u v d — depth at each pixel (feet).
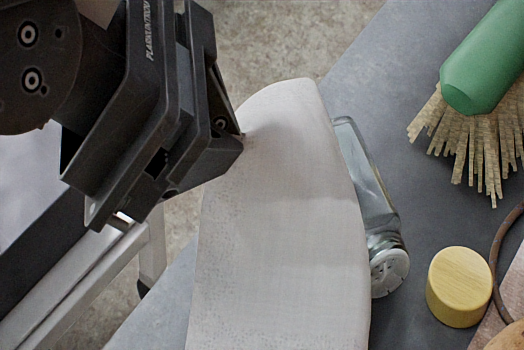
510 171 2.027
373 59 2.220
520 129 2.024
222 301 1.674
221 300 1.675
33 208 4.272
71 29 1.145
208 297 1.675
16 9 1.109
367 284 1.672
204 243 1.672
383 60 2.220
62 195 4.336
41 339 4.309
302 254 1.673
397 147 2.053
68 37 1.147
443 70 1.881
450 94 1.861
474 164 1.981
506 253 1.889
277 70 6.505
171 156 1.374
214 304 1.672
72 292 4.477
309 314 1.653
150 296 1.790
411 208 1.950
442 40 2.276
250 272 1.680
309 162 1.659
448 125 1.956
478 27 1.961
